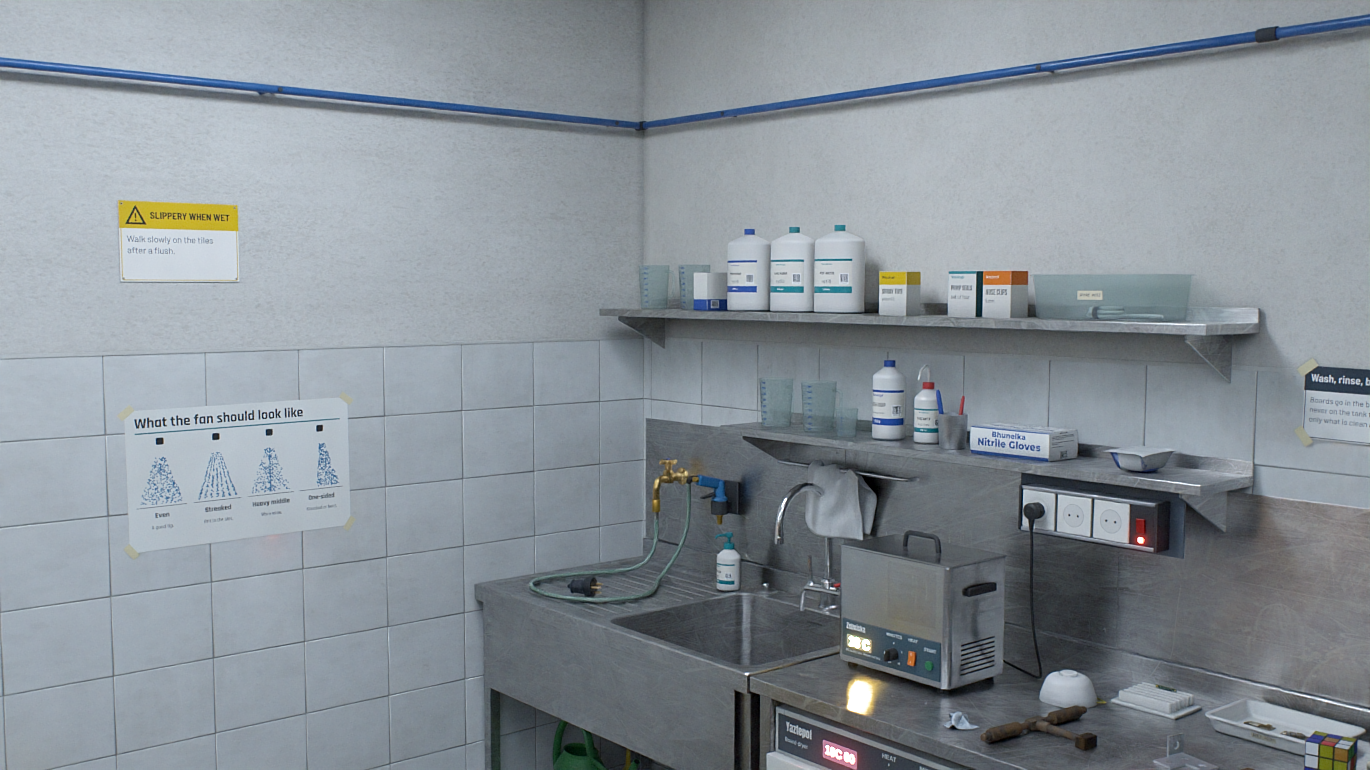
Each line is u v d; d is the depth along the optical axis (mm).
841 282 3437
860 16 3545
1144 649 2982
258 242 3484
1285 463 2723
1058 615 3153
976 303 3138
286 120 3511
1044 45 3112
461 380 3908
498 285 3966
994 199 3243
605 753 4346
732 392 4015
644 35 4251
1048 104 3112
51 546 3203
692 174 4106
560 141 4076
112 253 3250
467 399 3923
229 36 3400
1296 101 2667
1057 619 3155
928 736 2632
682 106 4126
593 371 4214
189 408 3395
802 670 3078
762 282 3700
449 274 3857
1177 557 2727
